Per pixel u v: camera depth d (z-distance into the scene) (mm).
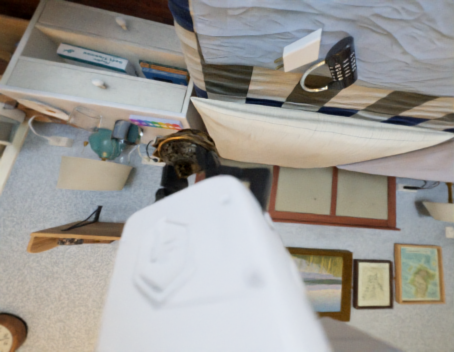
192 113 473
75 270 636
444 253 926
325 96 265
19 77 361
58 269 627
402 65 189
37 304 601
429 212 953
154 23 435
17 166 659
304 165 562
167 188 116
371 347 57
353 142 295
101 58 444
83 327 612
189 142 125
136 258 58
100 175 509
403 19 142
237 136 312
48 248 547
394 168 488
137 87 401
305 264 771
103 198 691
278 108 273
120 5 435
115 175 554
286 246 784
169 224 60
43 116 610
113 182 554
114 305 50
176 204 66
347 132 285
